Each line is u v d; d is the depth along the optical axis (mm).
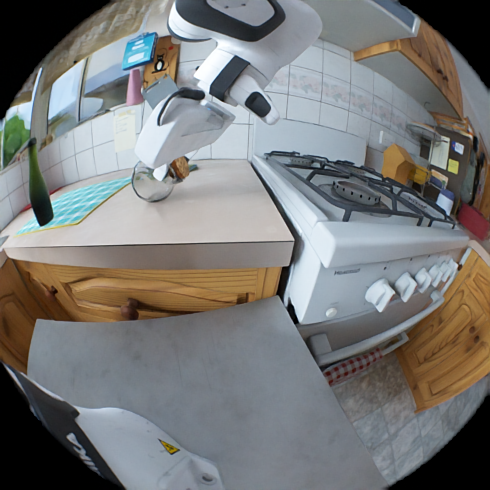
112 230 188
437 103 334
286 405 119
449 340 356
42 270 180
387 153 616
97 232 182
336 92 535
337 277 179
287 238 193
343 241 142
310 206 198
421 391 376
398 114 568
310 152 637
